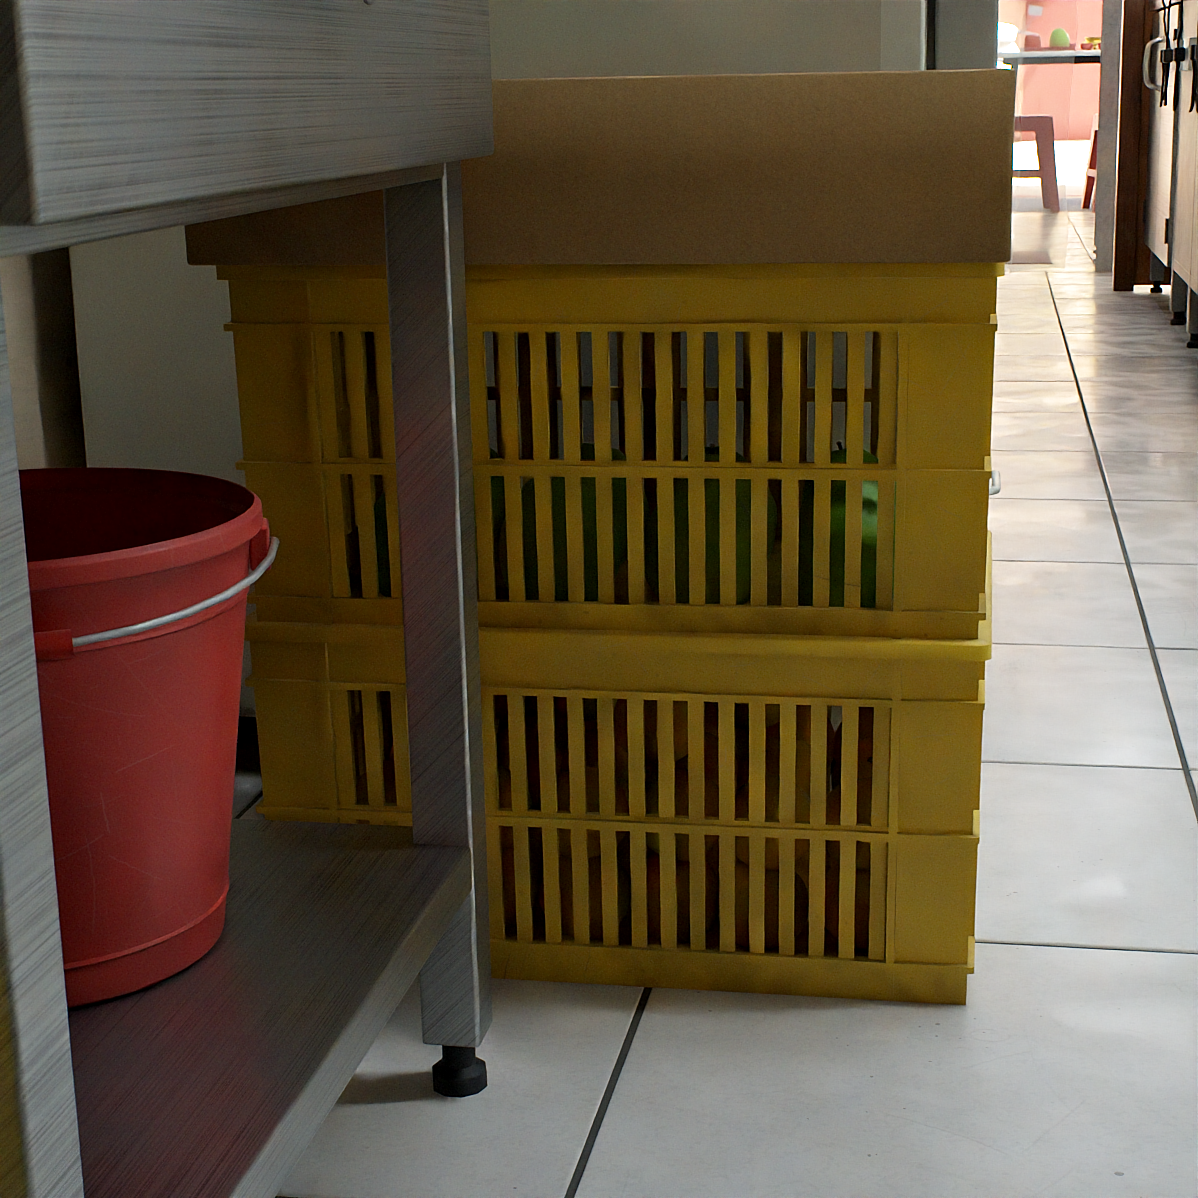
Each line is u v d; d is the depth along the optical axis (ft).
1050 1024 4.509
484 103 3.774
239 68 2.542
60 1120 2.267
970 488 4.330
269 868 4.000
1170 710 6.734
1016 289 20.083
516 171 4.235
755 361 4.340
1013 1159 3.951
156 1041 3.281
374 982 3.481
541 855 5.231
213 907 3.587
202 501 3.786
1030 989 4.684
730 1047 4.434
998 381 14.075
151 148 2.280
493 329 4.402
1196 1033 4.453
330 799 4.744
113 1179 2.867
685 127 4.149
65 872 3.308
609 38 5.506
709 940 4.964
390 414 4.507
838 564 4.639
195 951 3.551
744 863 4.866
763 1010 4.607
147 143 2.269
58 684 3.197
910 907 4.575
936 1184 3.868
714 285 4.312
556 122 4.195
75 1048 3.263
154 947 3.453
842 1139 4.039
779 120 4.111
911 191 4.095
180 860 3.452
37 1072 2.208
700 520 4.448
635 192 4.199
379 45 3.120
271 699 4.722
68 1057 2.283
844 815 4.547
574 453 4.458
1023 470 10.860
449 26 3.519
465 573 3.990
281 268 4.437
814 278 4.273
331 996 3.429
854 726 4.491
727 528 4.443
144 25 2.255
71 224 2.250
